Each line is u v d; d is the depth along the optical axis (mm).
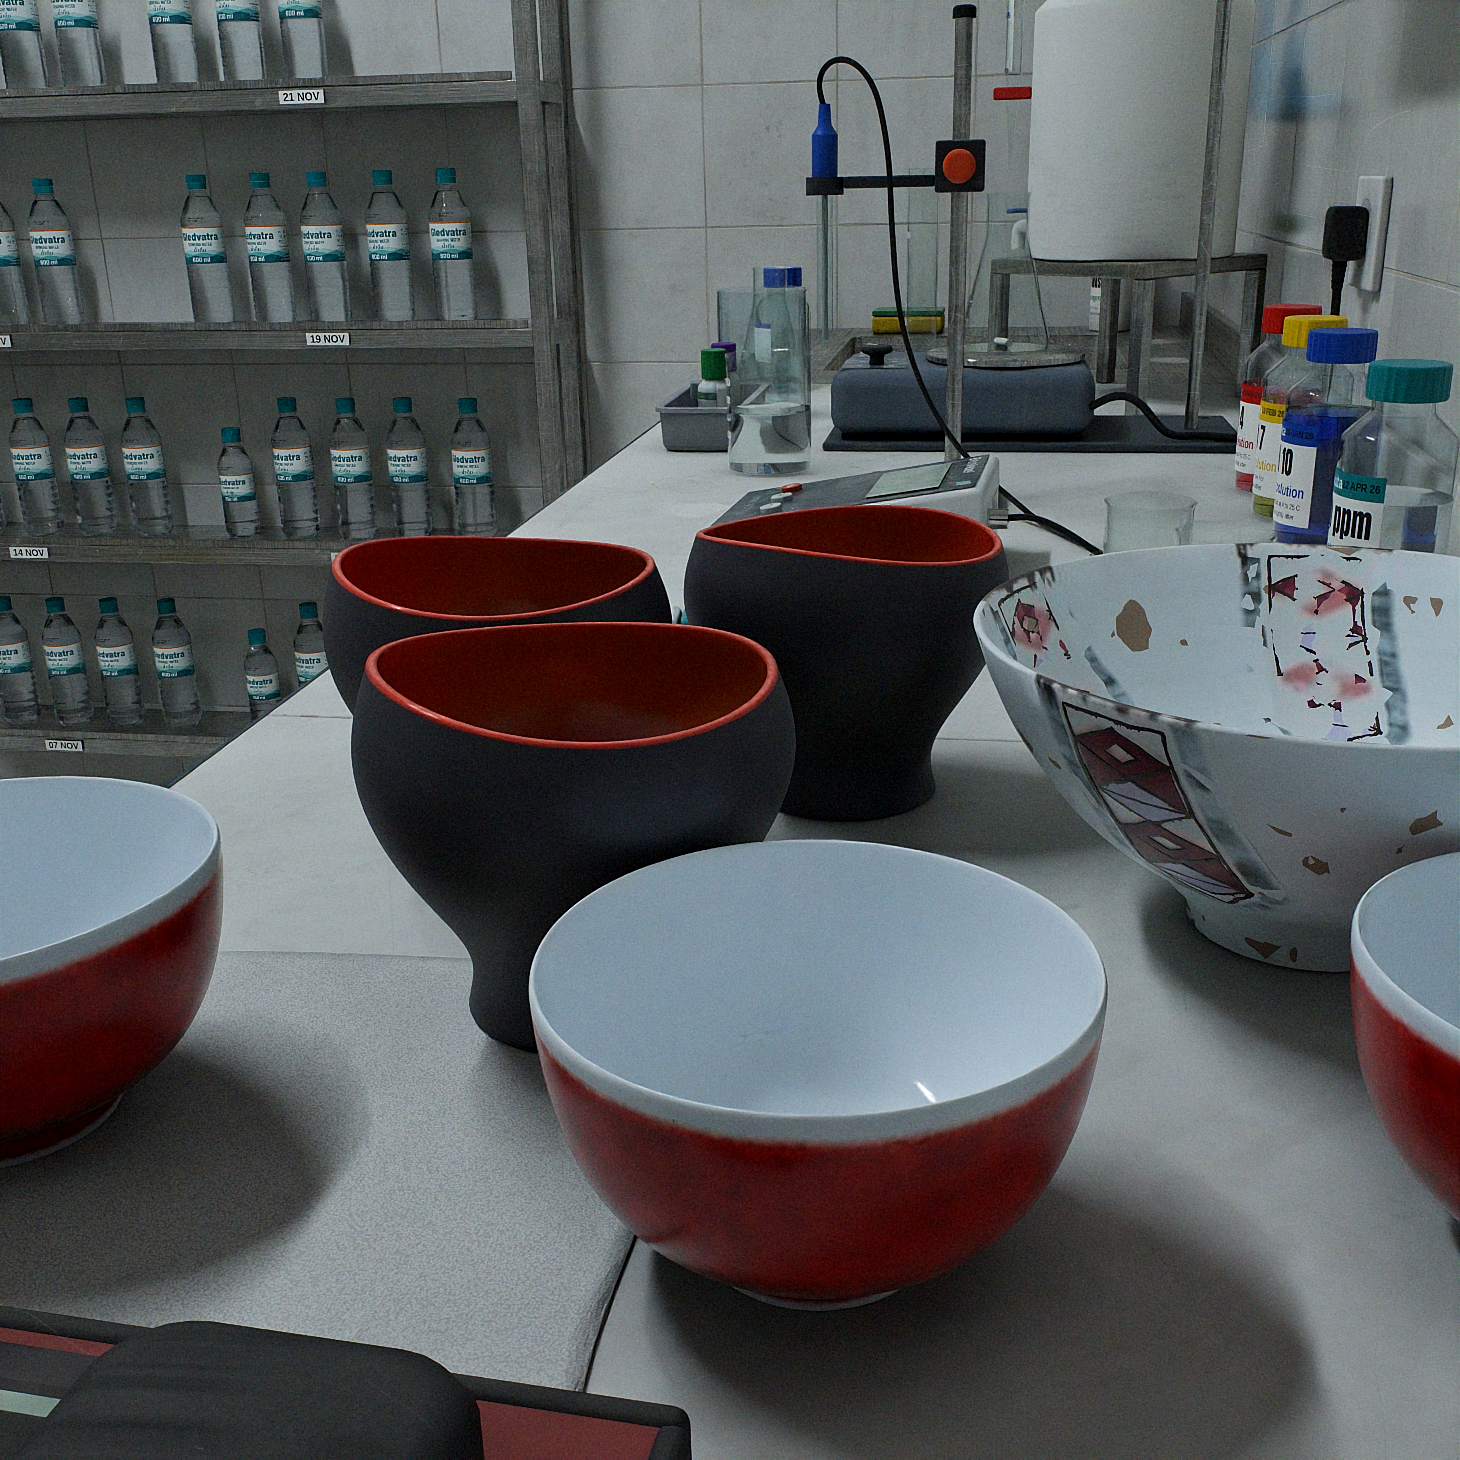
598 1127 305
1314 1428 305
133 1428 194
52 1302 346
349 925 521
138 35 2479
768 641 549
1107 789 433
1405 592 556
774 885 399
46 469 2654
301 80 2292
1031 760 651
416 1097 421
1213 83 1298
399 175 2486
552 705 497
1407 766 376
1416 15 1104
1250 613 571
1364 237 1190
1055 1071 298
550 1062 316
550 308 2351
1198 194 1490
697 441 1385
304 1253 361
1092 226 1509
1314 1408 310
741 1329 335
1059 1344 328
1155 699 559
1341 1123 401
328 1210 376
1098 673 552
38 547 2628
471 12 2384
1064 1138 314
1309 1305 338
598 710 498
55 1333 255
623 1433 232
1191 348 1374
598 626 486
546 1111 412
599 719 498
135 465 2613
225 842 589
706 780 393
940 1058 387
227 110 2326
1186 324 2272
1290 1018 451
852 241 2406
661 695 494
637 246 2463
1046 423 1343
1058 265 1551
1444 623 546
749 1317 338
